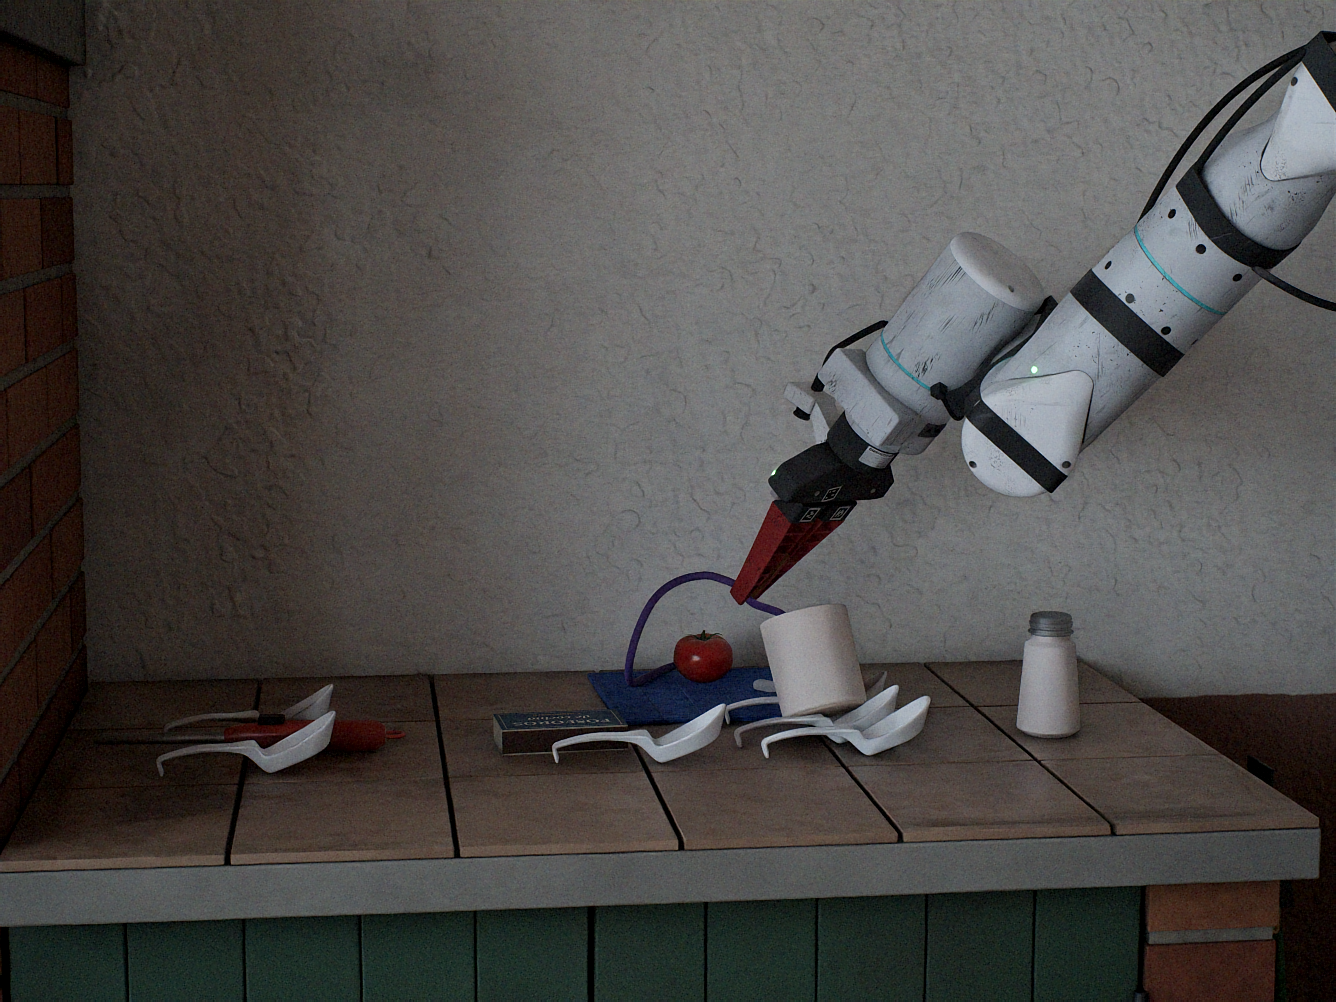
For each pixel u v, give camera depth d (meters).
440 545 2.407
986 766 2.039
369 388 2.377
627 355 2.407
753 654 2.465
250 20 2.315
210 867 1.763
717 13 2.373
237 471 2.371
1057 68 2.426
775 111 2.394
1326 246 2.488
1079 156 2.441
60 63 2.234
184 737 2.069
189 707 2.260
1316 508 2.524
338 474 2.384
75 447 2.305
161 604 2.378
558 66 2.360
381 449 2.387
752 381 2.427
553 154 2.371
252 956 1.809
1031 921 1.888
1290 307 2.491
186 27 2.308
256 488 2.375
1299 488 2.519
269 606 2.393
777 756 2.074
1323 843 2.576
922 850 1.833
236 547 2.380
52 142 2.162
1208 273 1.915
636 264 2.396
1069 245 2.452
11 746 1.853
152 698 2.299
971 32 2.409
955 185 2.428
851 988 1.876
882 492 2.290
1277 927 2.038
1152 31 2.434
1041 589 2.496
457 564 2.412
